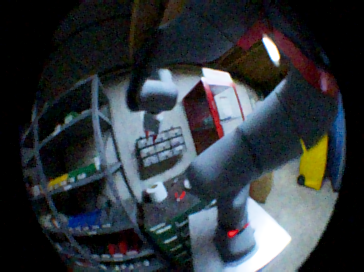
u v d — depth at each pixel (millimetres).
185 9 60
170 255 456
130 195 881
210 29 72
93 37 924
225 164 150
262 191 1016
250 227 195
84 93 454
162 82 267
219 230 247
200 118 1313
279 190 967
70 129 363
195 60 133
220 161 157
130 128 936
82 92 426
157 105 271
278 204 763
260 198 1048
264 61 1215
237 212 198
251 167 122
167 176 1089
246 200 205
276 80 2372
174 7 390
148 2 256
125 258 372
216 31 73
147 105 256
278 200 822
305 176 558
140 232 498
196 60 133
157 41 98
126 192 865
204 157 186
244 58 1397
